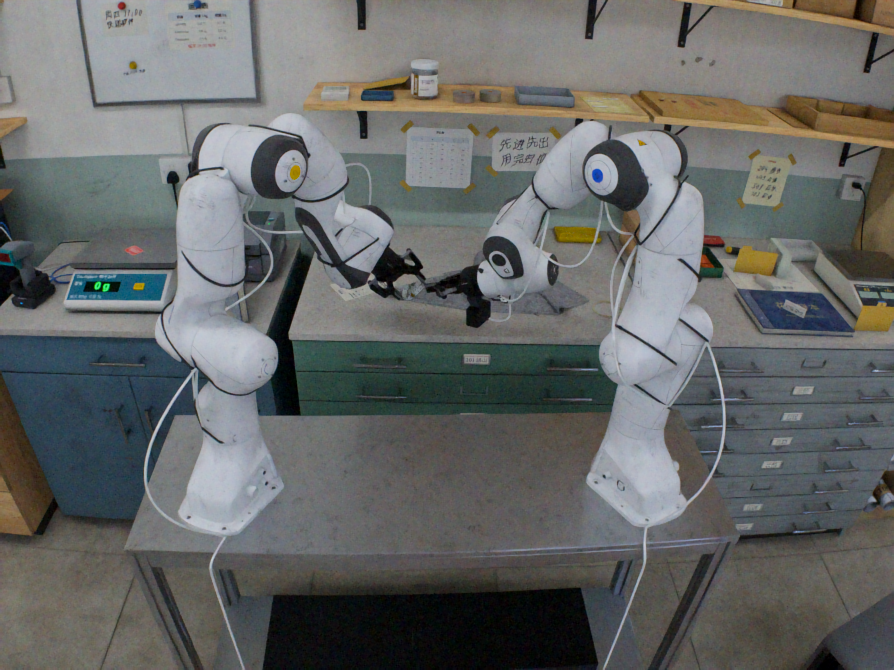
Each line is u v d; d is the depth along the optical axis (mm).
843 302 1930
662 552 1250
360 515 1267
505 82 1988
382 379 1777
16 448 2002
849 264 1944
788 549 2227
